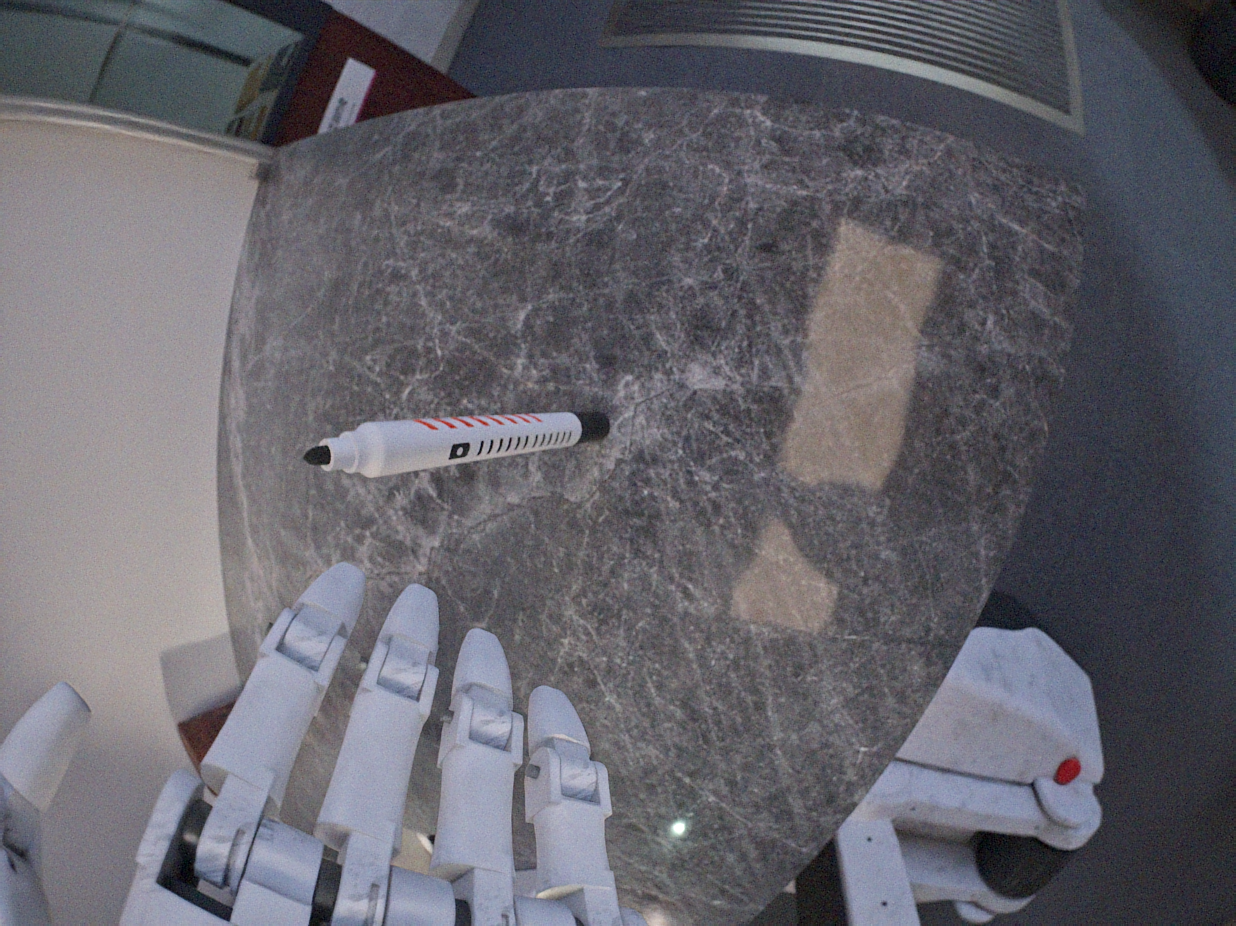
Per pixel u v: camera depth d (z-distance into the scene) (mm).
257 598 448
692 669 241
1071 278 148
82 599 295
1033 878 337
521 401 265
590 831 75
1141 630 595
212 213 353
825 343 200
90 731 283
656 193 222
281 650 71
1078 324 633
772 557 219
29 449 219
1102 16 400
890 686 200
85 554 300
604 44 935
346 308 323
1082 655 664
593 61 955
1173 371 535
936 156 166
